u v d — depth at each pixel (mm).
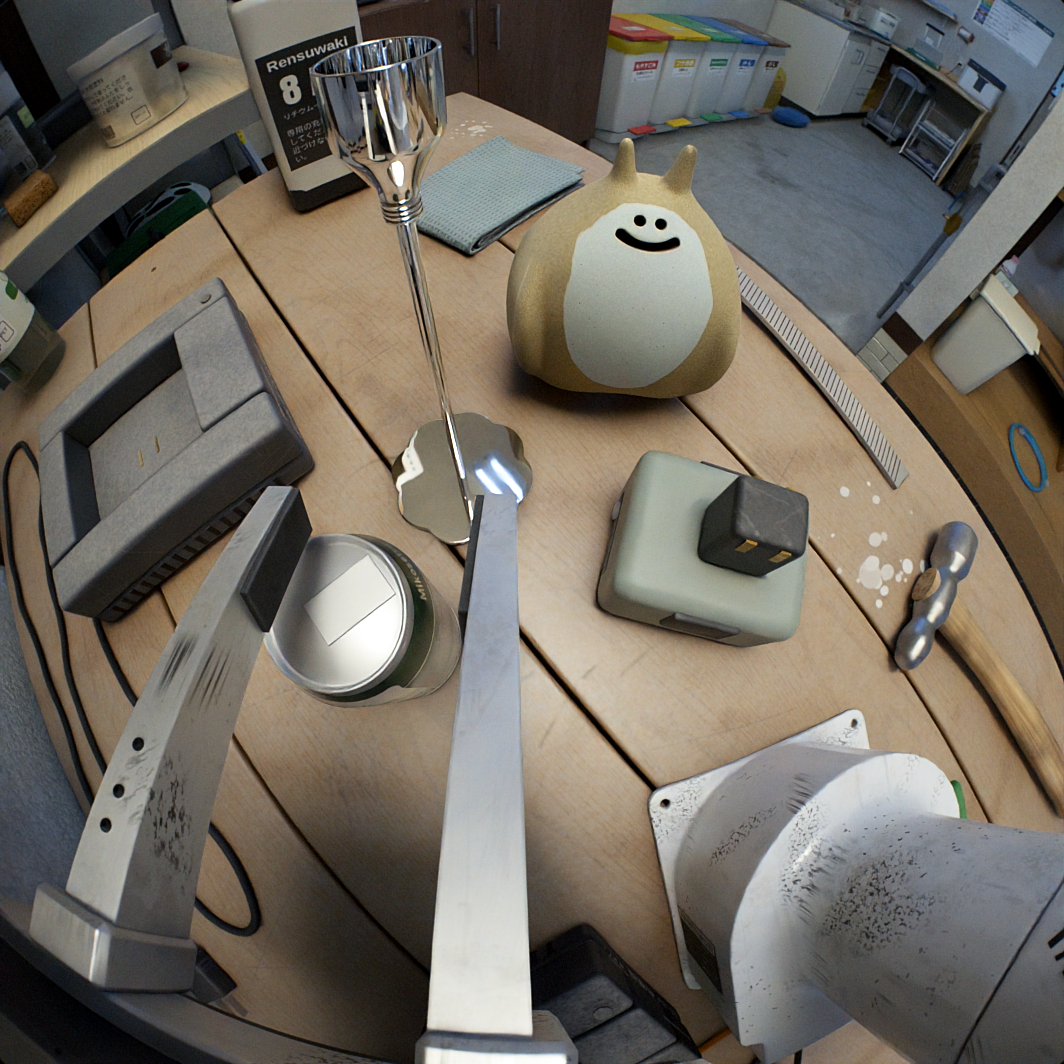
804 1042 98
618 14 1251
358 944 172
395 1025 156
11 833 112
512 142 348
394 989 165
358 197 318
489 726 66
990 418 1019
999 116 1327
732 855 147
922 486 259
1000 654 225
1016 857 58
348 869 186
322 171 282
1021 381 1099
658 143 1714
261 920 171
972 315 840
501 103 1190
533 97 1228
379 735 208
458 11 784
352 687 117
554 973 144
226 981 148
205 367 205
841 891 104
